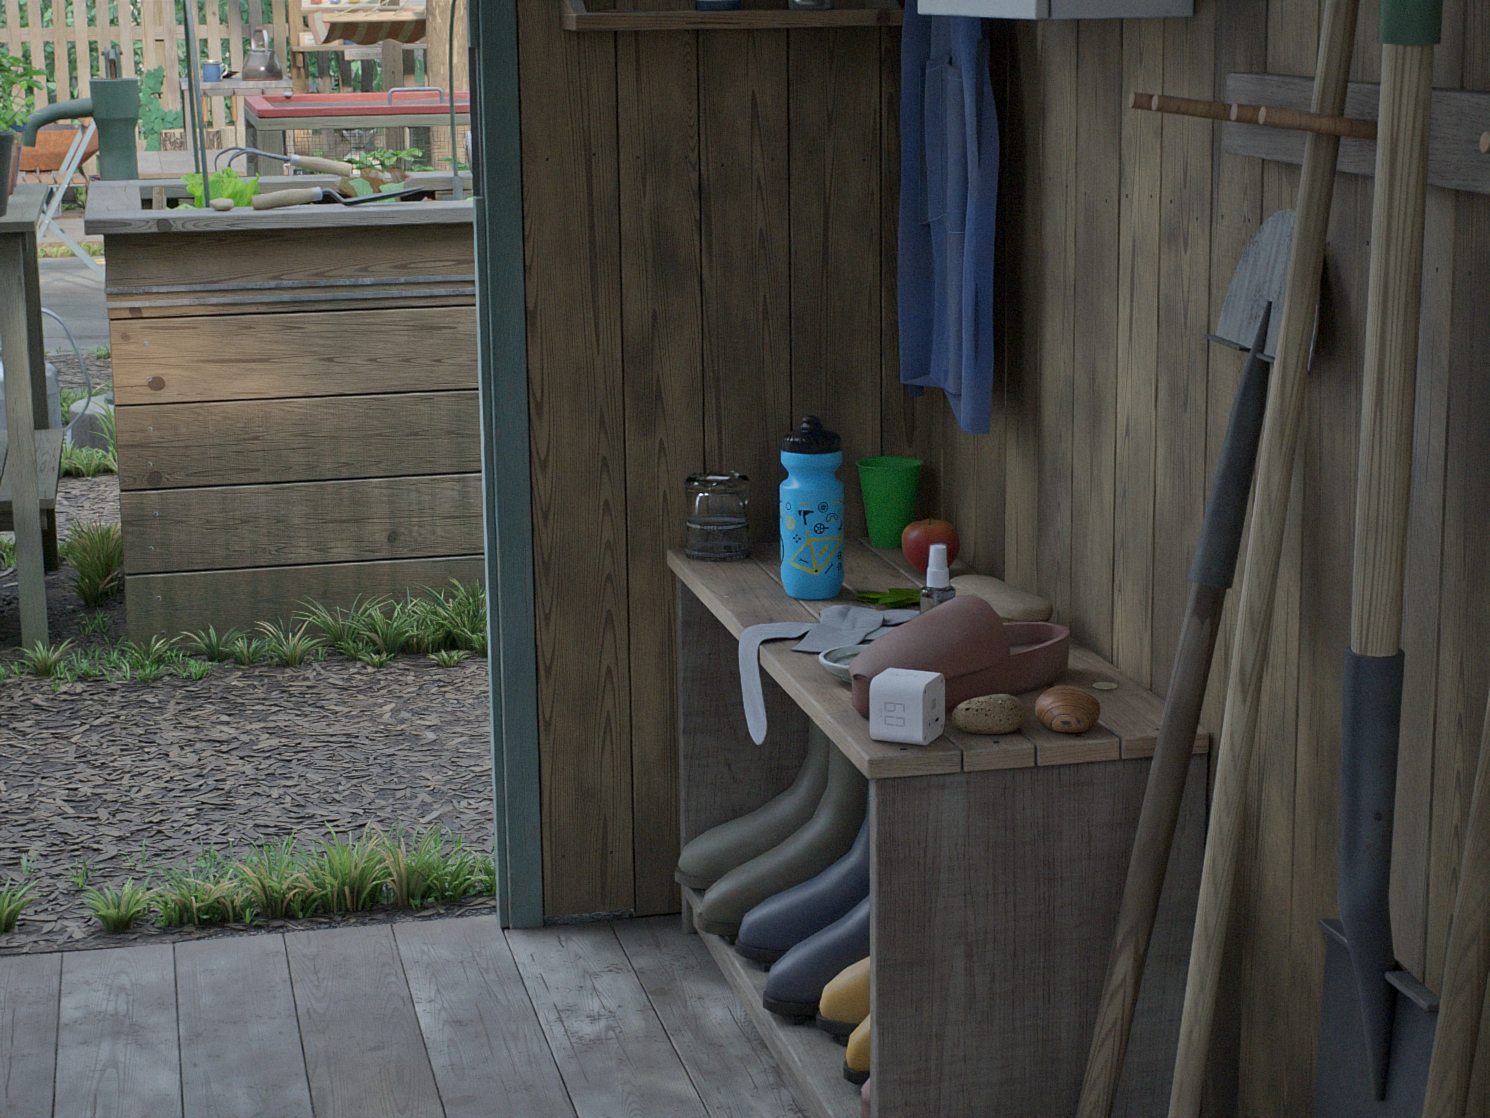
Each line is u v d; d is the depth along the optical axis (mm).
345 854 3600
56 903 3607
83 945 3451
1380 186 1890
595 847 3490
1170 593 2635
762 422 3424
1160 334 2620
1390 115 1875
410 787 4107
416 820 3945
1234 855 2164
